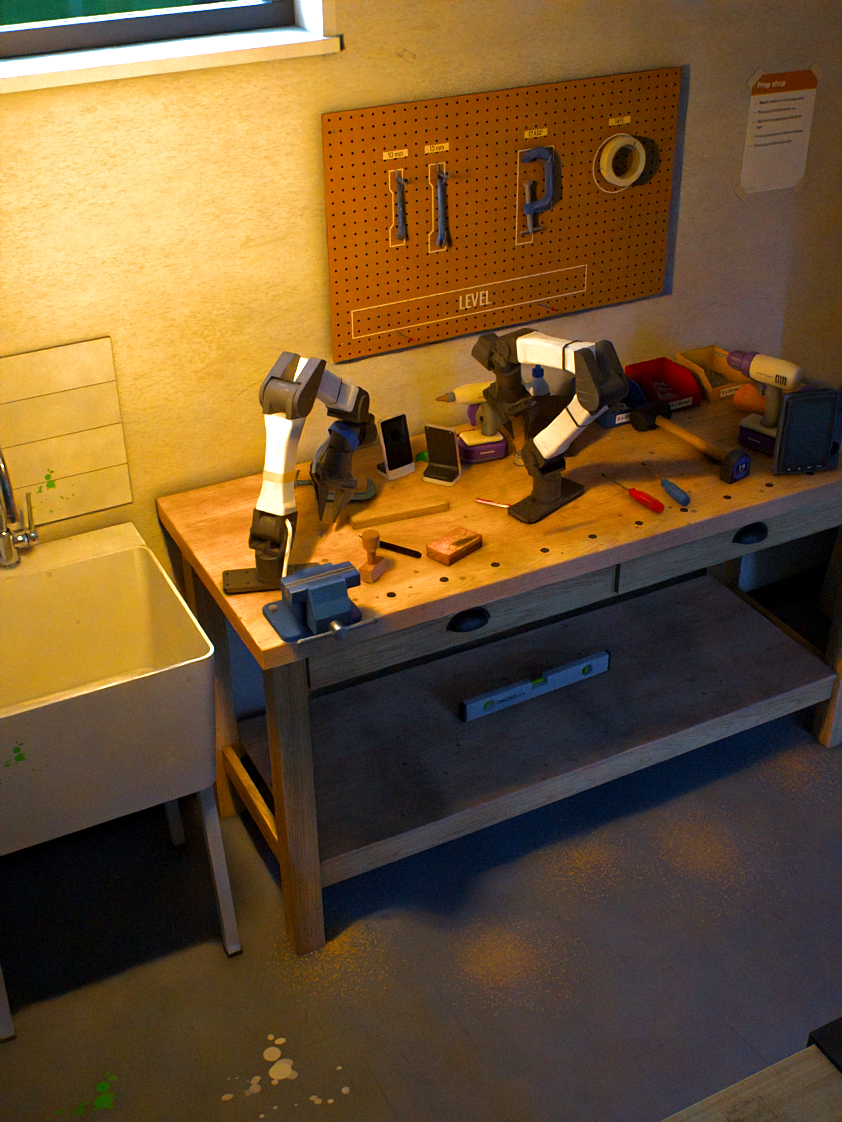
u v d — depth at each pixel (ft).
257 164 9.290
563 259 10.737
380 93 9.458
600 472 10.342
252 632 8.601
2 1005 9.329
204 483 10.279
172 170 9.037
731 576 12.957
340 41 9.149
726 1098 6.034
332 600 8.338
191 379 9.824
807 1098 6.025
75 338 9.275
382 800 10.409
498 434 10.485
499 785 10.537
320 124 9.363
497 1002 9.754
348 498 9.508
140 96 8.711
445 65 9.582
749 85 10.858
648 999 9.755
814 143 11.455
